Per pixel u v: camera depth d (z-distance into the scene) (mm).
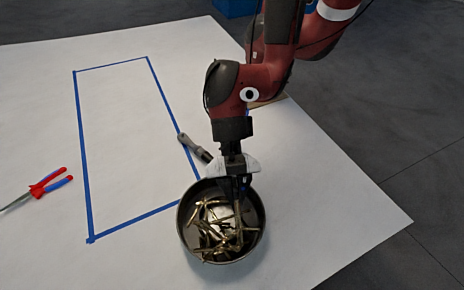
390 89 2221
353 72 2392
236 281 556
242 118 445
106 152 788
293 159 795
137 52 1205
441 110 2041
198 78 1077
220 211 665
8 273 558
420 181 1568
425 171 1622
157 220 644
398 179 1571
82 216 645
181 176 738
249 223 647
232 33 2859
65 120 877
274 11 421
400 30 3032
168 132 856
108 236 613
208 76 424
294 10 410
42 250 589
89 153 783
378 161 1663
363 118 1949
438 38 2895
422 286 1178
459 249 1300
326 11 564
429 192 1517
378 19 3243
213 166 464
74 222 634
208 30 1393
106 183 713
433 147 1766
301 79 2282
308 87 2202
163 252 592
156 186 712
